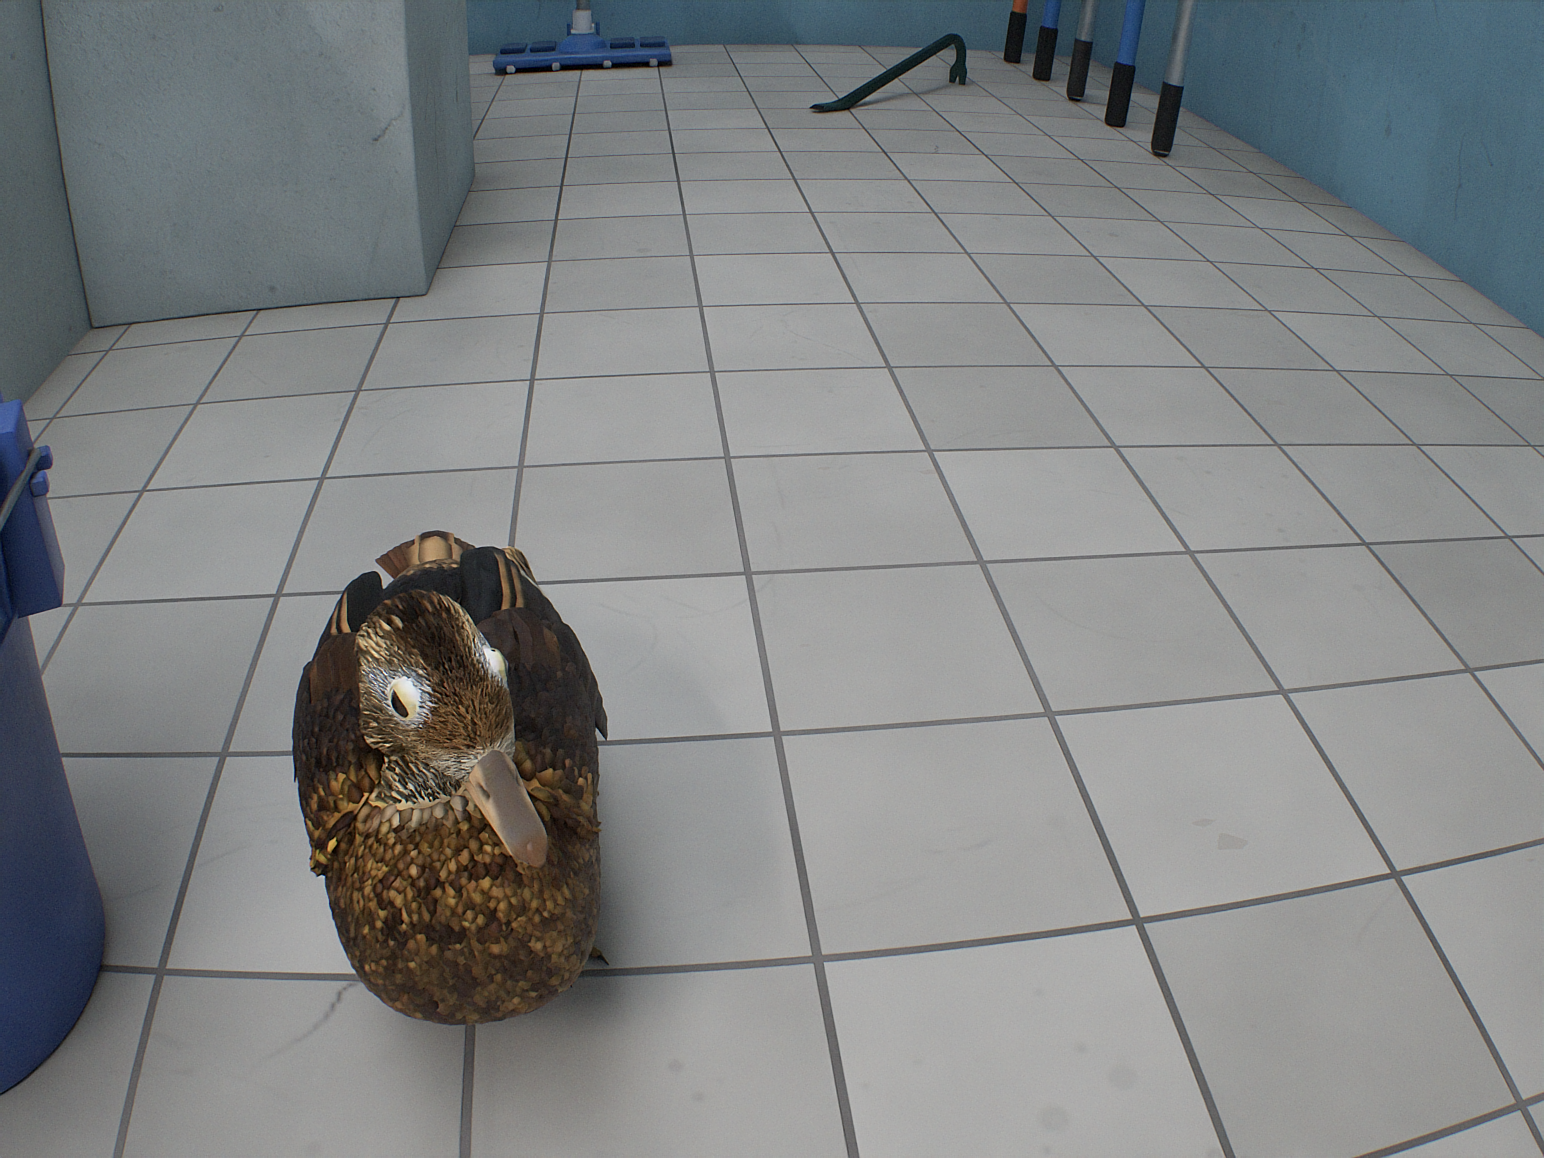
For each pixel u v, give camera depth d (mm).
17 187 921
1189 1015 474
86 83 967
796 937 516
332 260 1115
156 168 1031
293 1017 465
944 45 2032
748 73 2153
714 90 2006
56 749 446
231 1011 463
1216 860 551
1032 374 1012
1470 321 1217
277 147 1041
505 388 971
